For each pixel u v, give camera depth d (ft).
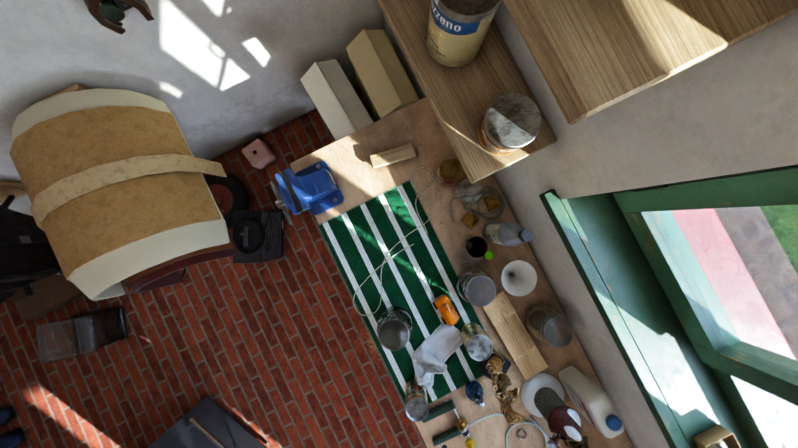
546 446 3.120
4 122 3.311
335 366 6.018
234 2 3.255
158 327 6.055
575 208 2.218
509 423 2.356
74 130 2.978
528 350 3.142
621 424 2.544
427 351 3.121
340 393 5.994
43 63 2.926
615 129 1.443
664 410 2.152
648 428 2.632
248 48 3.937
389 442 5.950
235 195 5.891
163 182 3.229
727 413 2.150
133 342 6.042
